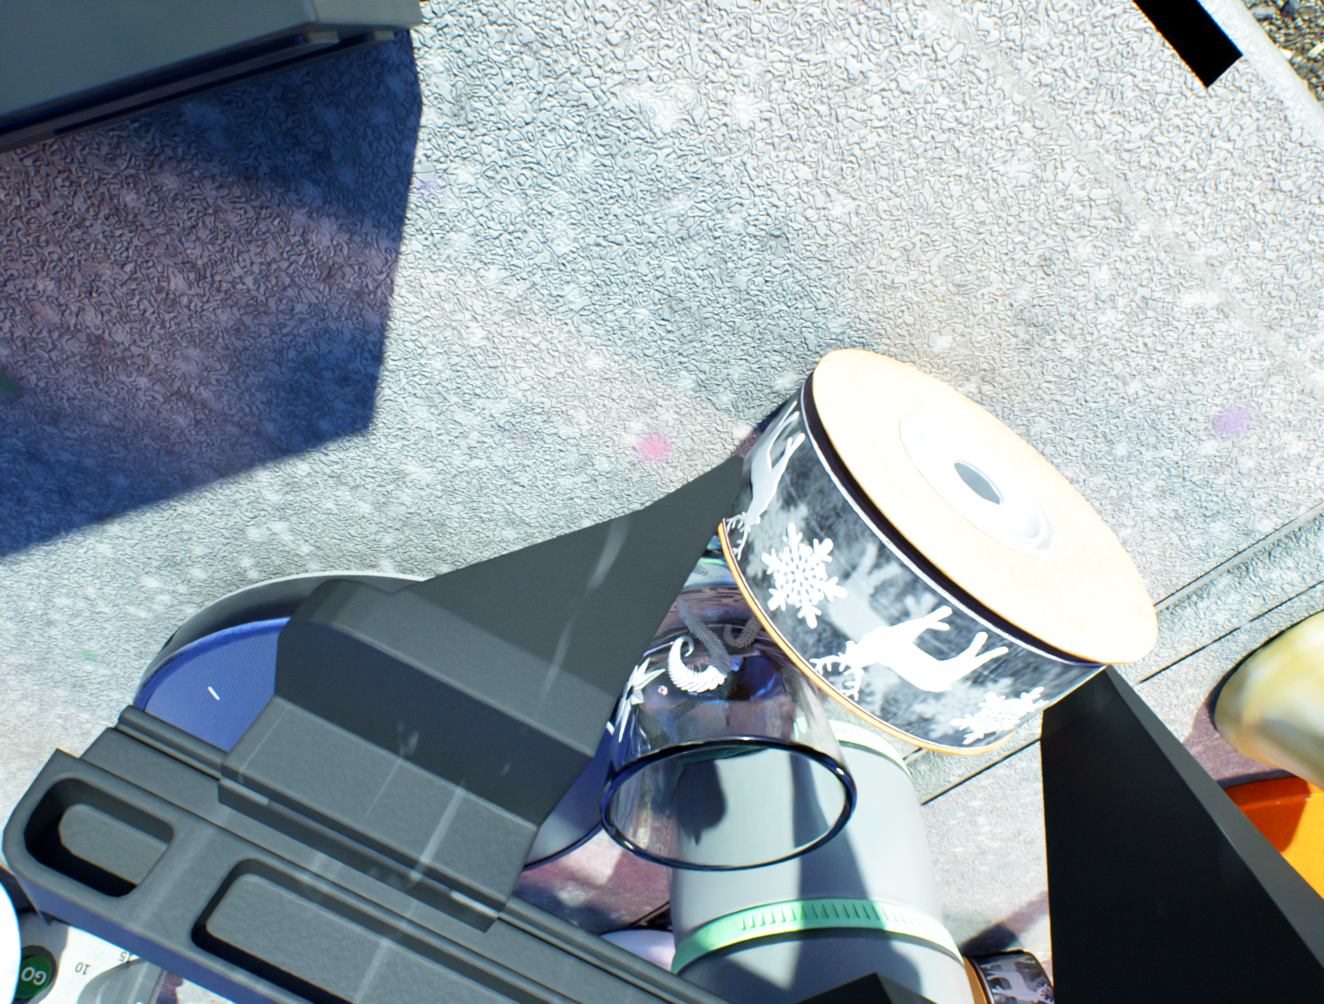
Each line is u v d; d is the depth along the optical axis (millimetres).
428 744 75
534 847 241
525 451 174
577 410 168
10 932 282
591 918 330
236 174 135
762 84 128
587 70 126
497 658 69
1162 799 114
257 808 76
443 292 150
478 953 78
